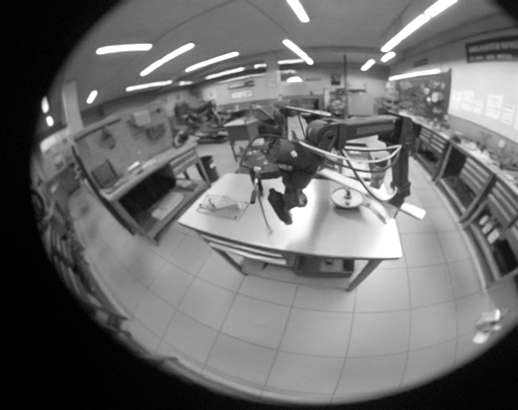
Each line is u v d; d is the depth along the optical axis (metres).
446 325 0.422
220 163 3.158
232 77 7.876
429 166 2.388
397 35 1.692
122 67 1.455
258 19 1.745
